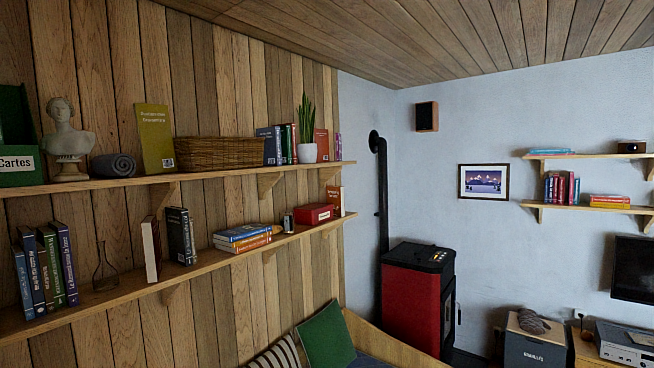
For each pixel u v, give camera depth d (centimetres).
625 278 178.2
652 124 172.9
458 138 243.2
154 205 103.7
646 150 175.8
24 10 77.2
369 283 245.9
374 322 256.1
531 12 123.5
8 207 76.3
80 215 89.1
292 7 113.1
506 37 151.3
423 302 206.9
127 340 100.5
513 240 226.3
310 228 149.8
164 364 111.0
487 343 246.1
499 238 232.3
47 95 82.0
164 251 110.1
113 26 94.4
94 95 91.0
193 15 117.0
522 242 222.7
